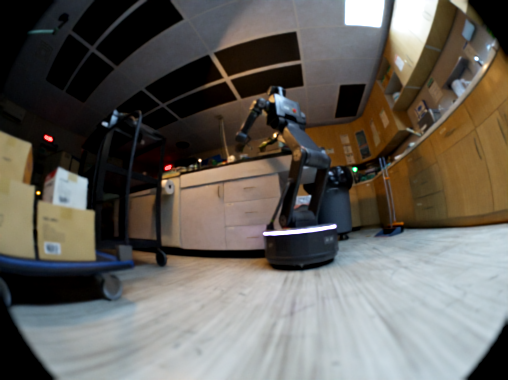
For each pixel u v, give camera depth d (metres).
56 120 1.818
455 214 0.810
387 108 2.171
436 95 1.171
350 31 1.483
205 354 0.240
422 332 0.153
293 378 0.167
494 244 0.200
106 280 0.397
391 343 0.176
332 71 2.303
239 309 0.486
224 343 0.290
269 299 0.562
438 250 0.562
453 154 0.788
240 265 1.227
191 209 1.742
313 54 1.996
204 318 0.412
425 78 1.226
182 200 1.796
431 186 1.173
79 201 0.388
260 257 1.515
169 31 1.374
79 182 0.394
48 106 1.338
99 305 0.322
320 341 0.268
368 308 0.353
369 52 1.769
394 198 2.055
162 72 2.023
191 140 4.260
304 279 0.758
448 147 0.838
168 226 1.752
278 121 1.285
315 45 1.827
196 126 3.680
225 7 1.219
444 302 0.193
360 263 0.839
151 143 1.382
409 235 1.247
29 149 0.173
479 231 0.433
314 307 0.448
